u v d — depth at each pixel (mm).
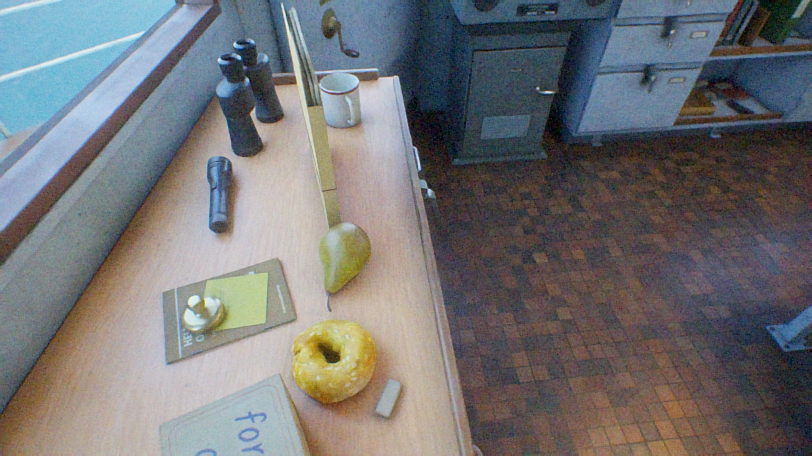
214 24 1026
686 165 2297
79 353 579
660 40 1976
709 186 2180
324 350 563
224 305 624
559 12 1708
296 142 911
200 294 639
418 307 628
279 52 1379
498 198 2120
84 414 524
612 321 1643
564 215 2038
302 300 637
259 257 694
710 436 1359
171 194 798
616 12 1874
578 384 1473
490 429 1372
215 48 1052
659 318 1652
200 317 591
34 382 552
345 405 531
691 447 1337
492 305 1692
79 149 632
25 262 546
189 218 755
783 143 2431
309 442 502
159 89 815
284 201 785
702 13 1907
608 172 2258
